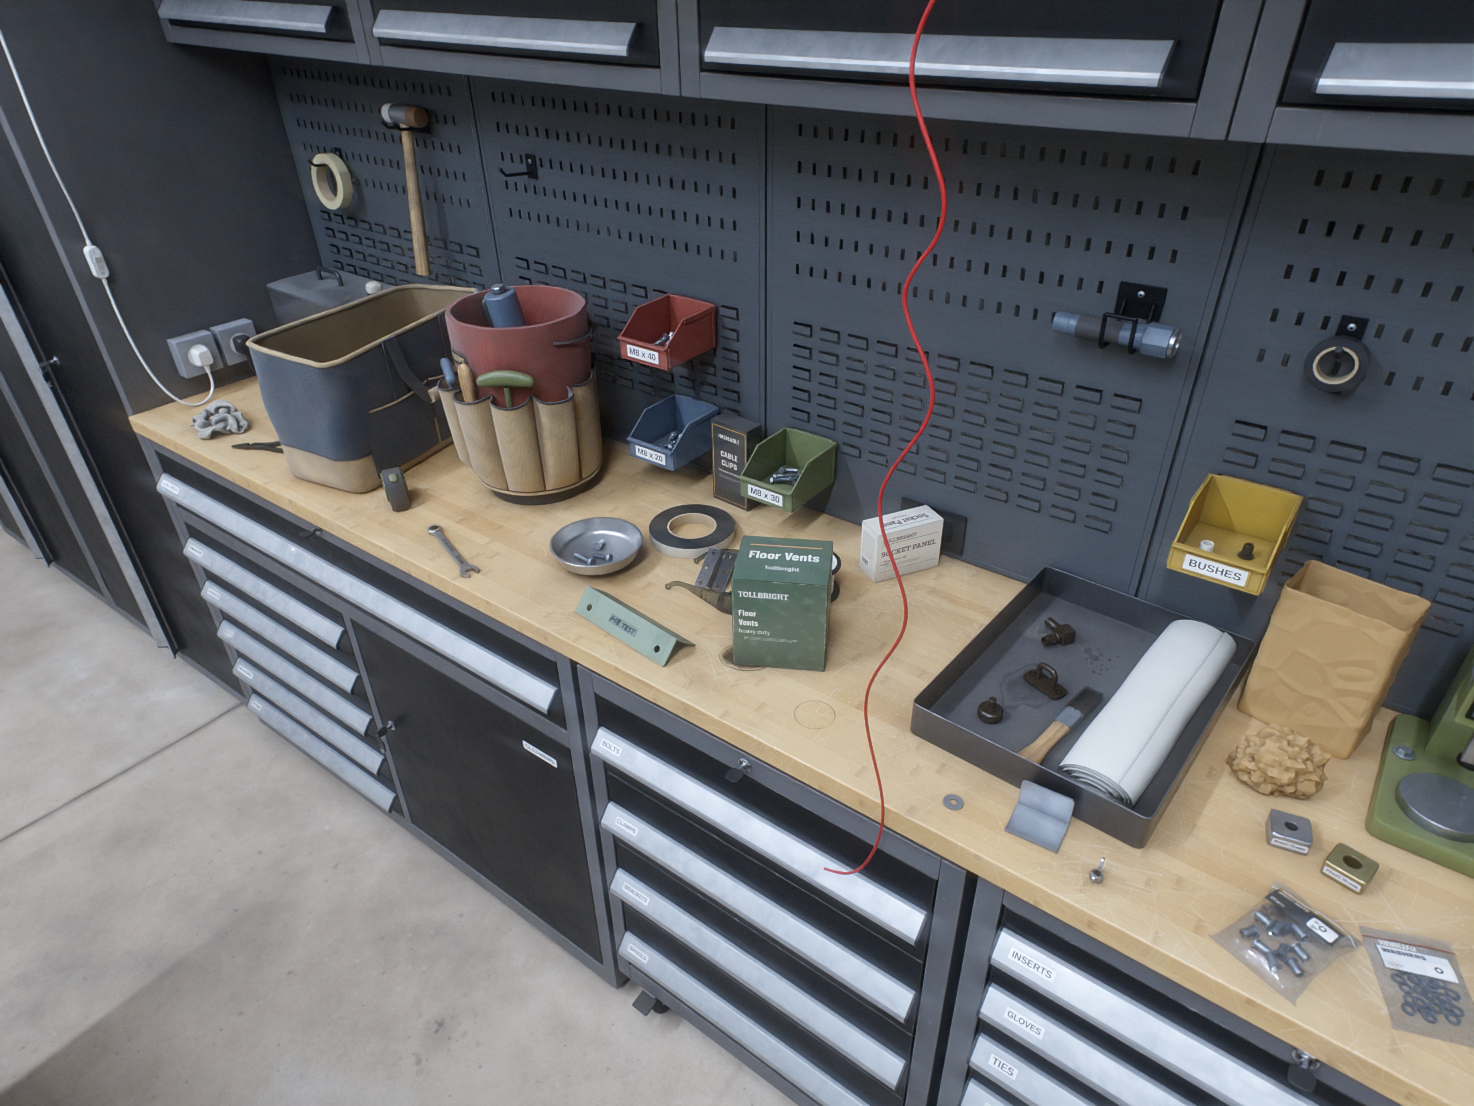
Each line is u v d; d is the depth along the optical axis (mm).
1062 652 1335
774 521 1657
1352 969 932
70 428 2327
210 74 1994
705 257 1576
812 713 1242
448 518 1685
